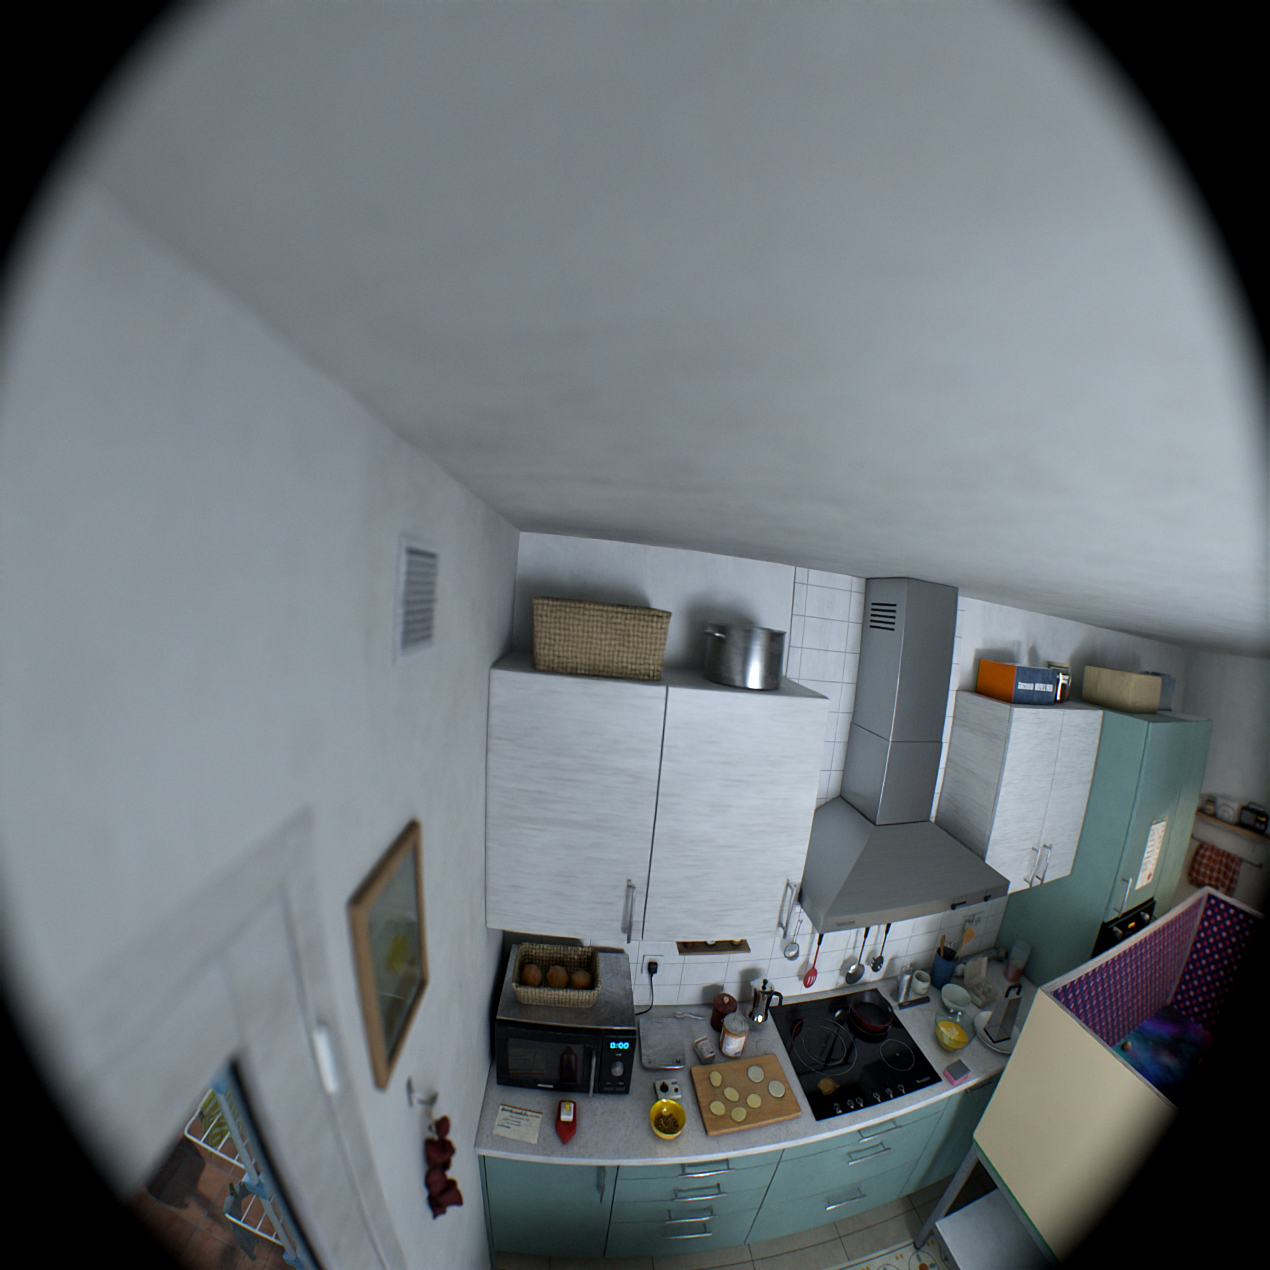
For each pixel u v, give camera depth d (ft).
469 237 0.601
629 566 4.863
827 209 0.467
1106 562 1.695
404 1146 1.618
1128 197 0.233
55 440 0.343
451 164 0.453
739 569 4.937
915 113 0.293
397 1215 1.387
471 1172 2.912
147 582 0.568
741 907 4.038
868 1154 3.548
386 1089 1.423
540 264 0.673
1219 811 4.379
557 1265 3.519
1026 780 4.225
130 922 0.482
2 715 0.282
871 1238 3.526
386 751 1.755
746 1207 3.480
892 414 1.001
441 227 0.573
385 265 0.651
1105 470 0.842
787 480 1.779
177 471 0.613
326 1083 1.075
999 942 5.496
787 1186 3.491
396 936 1.732
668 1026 4.796
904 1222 3.600
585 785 3.866
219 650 0.783
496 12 0.263
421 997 1.957
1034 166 0.277
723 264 0.628
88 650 0.442
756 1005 4.782
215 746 0.769
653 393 1.167
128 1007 0.434
